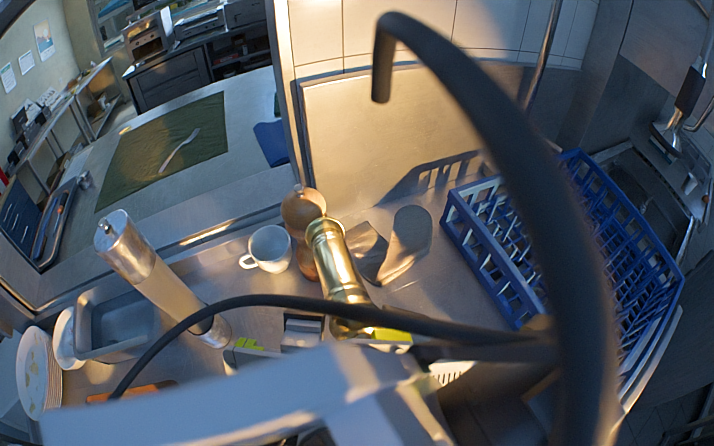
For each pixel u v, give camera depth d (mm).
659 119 1258
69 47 1686
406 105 463
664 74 353
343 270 276
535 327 79
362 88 405
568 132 756
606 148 889
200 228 510
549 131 719
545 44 416
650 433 774
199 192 612
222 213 534
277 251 550
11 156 812
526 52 507
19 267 294
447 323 64
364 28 362
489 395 69
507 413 61
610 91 585
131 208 581
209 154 697
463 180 692
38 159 1421
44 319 338
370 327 224
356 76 386
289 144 527
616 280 644
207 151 705
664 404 861
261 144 702
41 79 1227
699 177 825
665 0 220
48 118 1326
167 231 503
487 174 697
